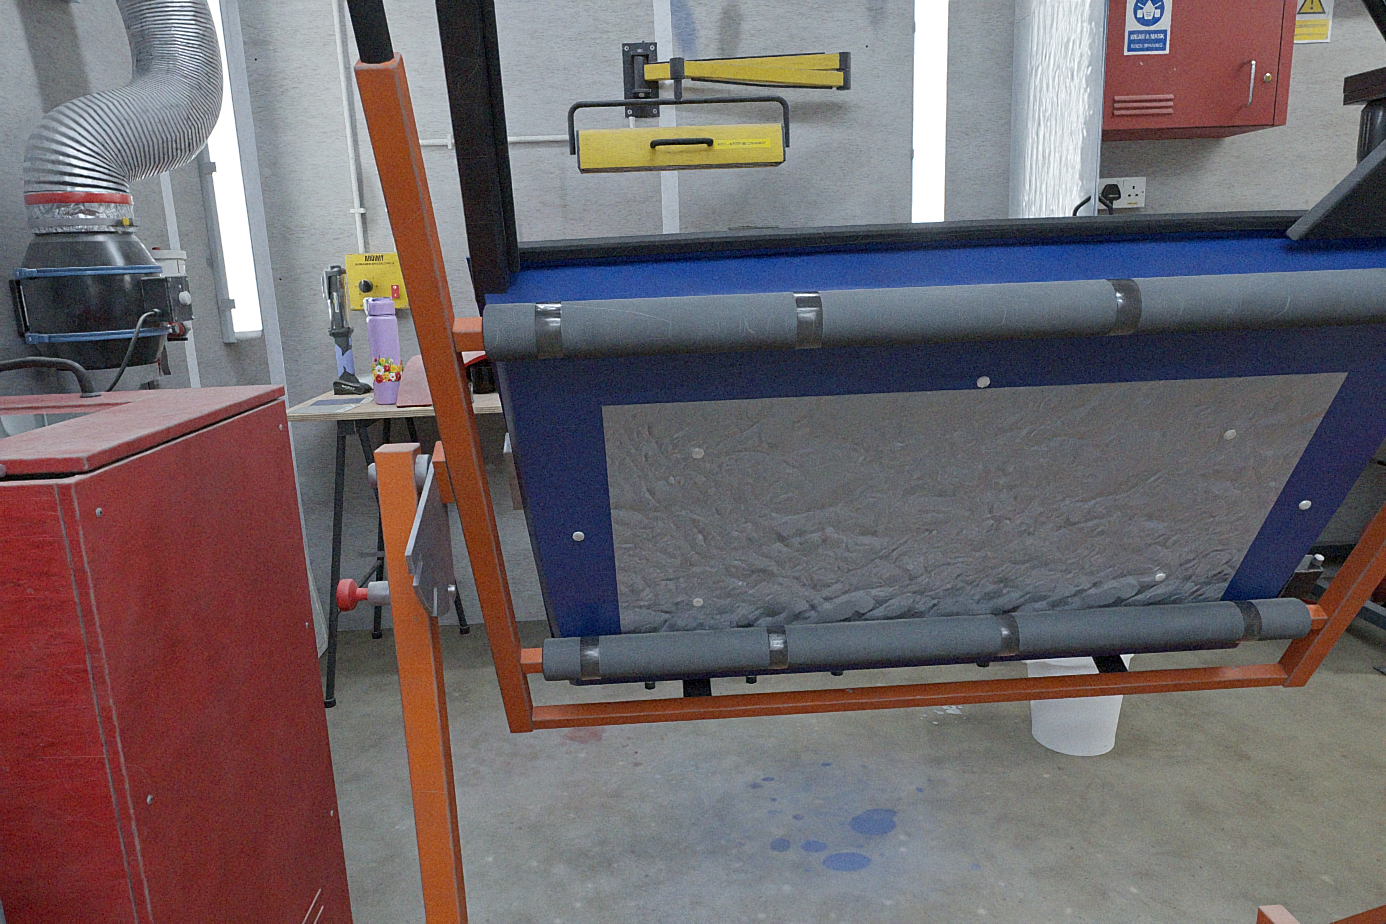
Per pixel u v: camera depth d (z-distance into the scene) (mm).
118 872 742
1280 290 881
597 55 2651
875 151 2744
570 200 2731
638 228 2757
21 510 678
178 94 1703
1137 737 2148
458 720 2354
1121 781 1975
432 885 1066
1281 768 2000
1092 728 2058
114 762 723
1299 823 1811
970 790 1964
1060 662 2026
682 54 2662
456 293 2770
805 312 862
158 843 768
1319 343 979
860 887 1677
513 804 1978
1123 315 876
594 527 1092
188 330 2073
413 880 1744
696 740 2211
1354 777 1956
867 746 2154
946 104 2726
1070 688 1306
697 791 1999
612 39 2644
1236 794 1913
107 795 728
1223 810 1861
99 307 1585
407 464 963
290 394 2808
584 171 2446
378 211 2711
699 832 1856
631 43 2643
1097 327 883
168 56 1720
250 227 2671
